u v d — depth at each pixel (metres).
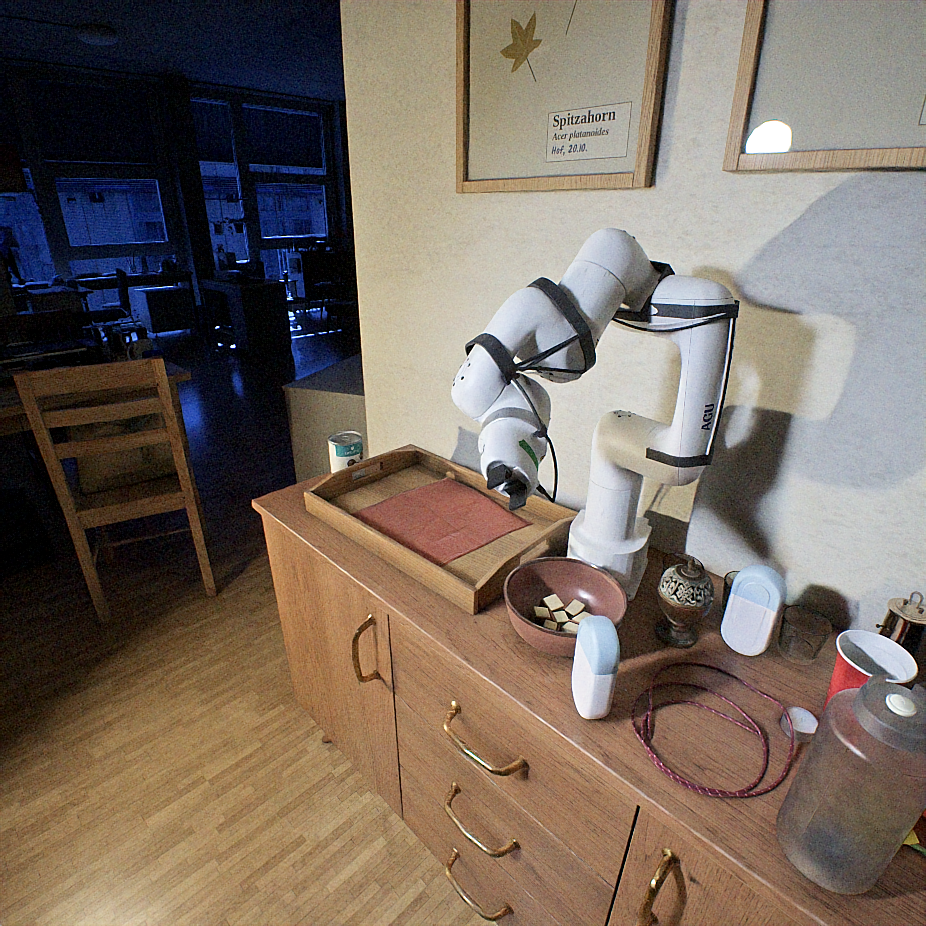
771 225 0.691
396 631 0.853
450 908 1.110
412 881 1.159
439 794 0.923
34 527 2.183
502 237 1.010
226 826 1.262
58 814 1.269
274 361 5.472
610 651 0.574
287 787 1.358
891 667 0.591
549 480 1.106
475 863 0.905
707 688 0.667
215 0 4.131
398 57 1.058
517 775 0.726
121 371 1.620
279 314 5.710
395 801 1.085
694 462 0.687
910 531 0.677
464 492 1.139
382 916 1.095
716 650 0.732
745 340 0.758
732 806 0.531
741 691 0.666
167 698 1.609
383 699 0.970
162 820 1.269
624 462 0.766
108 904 1.095
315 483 1.195
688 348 0.634
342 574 0.907
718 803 0.534
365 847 1.225
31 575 2.158
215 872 1.165
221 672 1.710
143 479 1.952
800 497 0.765
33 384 1.529
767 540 0.818
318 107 7.919
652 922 0.600
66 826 1.244
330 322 7.432
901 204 0.590
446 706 0.810
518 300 0.606
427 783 0.945
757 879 0.469
